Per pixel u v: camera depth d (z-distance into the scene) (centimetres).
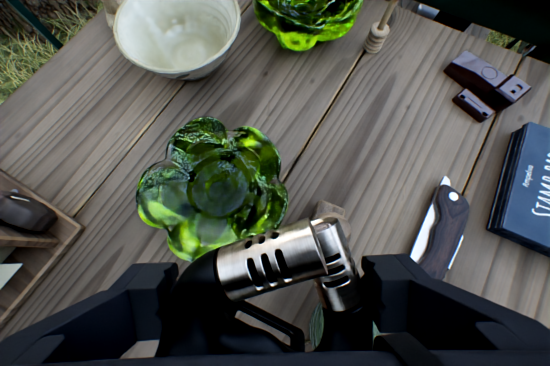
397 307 7.7
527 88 26.3
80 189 26.2
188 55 29.2
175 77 24.8
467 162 26.4
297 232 6.4
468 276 23.2
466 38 30.9
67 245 23.9
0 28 135.9
